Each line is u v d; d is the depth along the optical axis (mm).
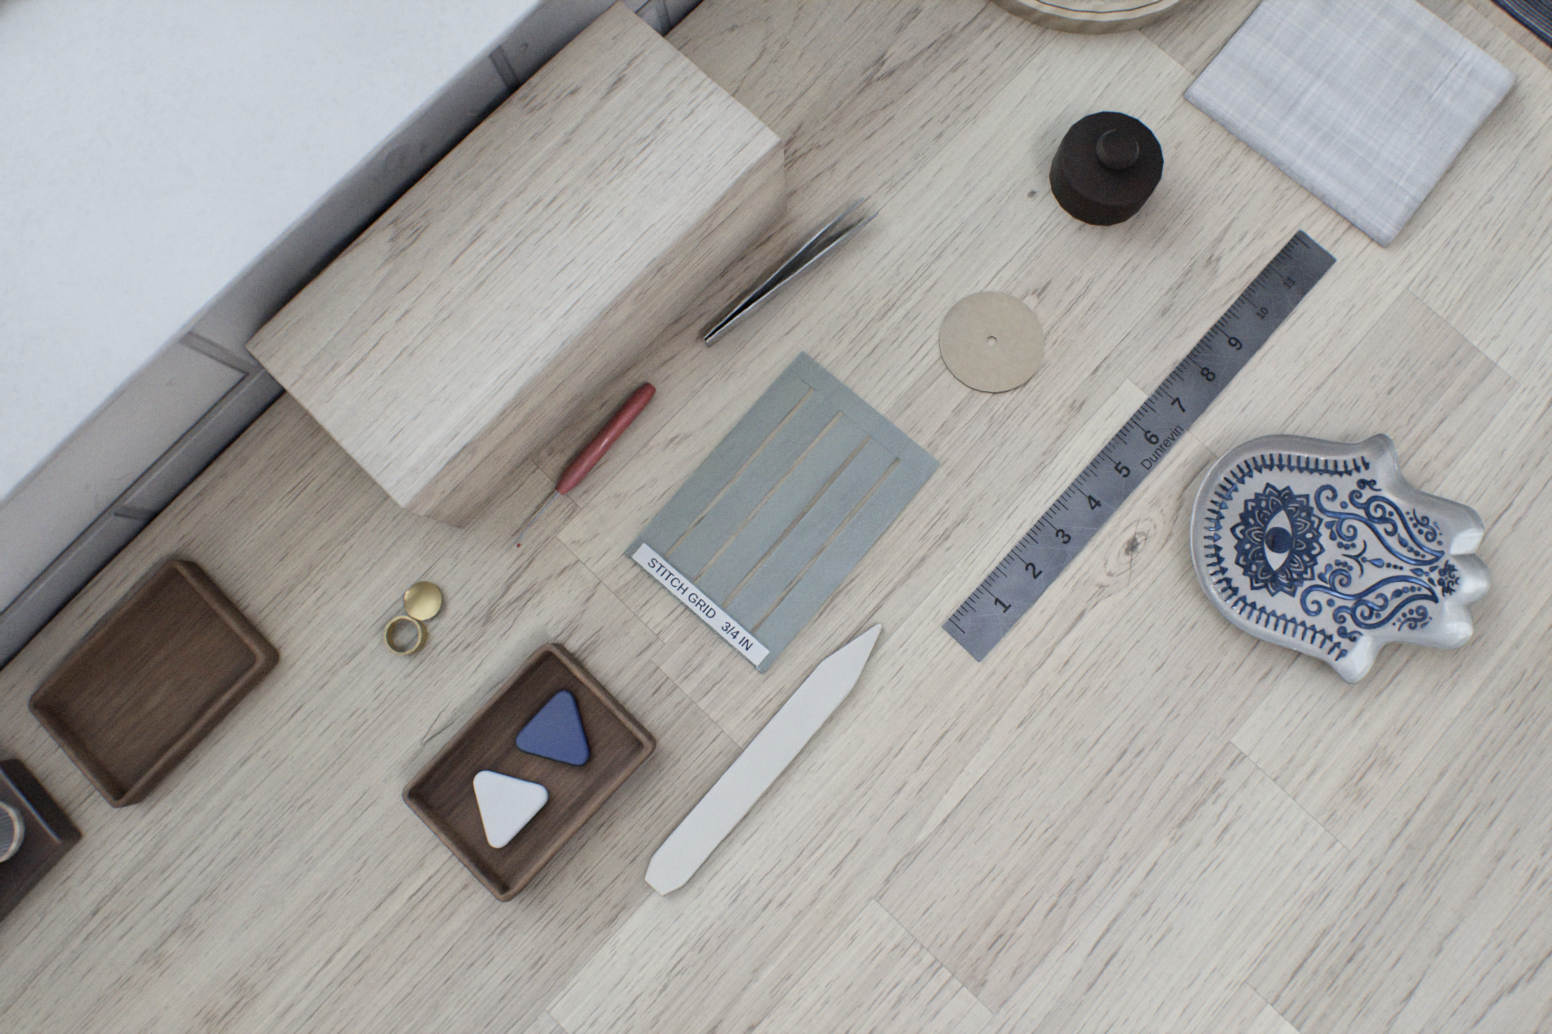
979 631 460
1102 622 462
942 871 443
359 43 408
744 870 443
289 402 480
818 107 506
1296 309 488
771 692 456
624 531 469
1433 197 498
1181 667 458
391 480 402
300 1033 431
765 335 485
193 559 467
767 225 492
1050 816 447
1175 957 436
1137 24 510
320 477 473
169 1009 432
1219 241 494
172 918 439
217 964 435
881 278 490
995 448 476
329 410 407
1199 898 441
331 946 437
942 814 447
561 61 434
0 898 425
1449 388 481
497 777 441
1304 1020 432
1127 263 492
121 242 393
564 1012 432
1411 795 448
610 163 426
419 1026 431
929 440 476
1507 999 433
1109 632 461
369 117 402
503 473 457
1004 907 440
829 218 496
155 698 452
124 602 463
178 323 387
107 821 446
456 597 464
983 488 472
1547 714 454
